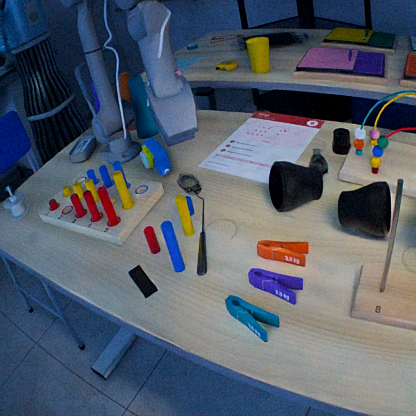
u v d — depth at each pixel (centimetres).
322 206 67.9
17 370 136.6
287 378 43.7
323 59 105.9
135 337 141.3
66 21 296.8
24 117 226.3
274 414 107.6
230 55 135.3
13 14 151.4
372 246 57.5
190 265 63.3
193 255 65.0
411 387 37.5
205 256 63.4
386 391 38.3
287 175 63.2
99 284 63.8
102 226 72.4
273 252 59.2
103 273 65.8
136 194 78.7
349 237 60.3
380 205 53.3
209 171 84.9
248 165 83.5
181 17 307.8
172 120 66.3
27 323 158.0
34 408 121.0
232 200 74.9
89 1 75.8
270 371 45.1
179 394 120.3
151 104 67.2
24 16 156.1
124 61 199.1
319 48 115.8
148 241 65.5
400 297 46.5
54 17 283.7
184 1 295.7
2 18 145.5
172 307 56.9
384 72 94.0
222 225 69.6
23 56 167.7
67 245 74.5
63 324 154.5
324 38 125.5
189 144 97.1
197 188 76.9
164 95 67.7
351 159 73.8
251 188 76.7
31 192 96.9
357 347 44.5
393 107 130.9
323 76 99.4
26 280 182.5
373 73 93.0
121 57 196.6
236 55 133.9
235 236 66.6
